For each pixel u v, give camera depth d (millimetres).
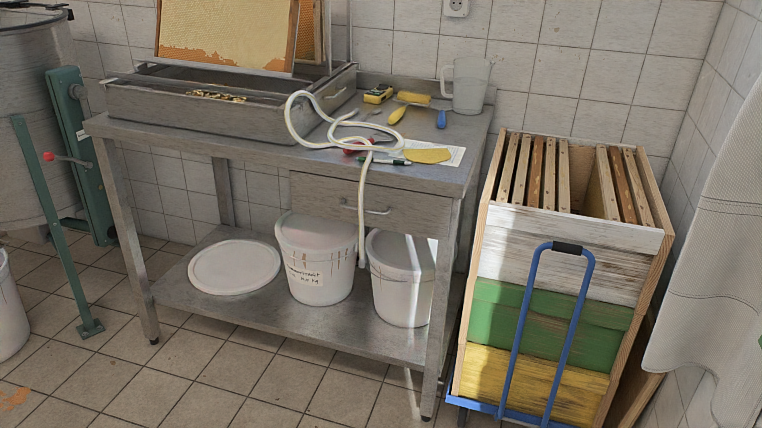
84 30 2007
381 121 1498
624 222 1168
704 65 1421
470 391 1538
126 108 1420
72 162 1699
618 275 1214
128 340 1874
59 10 1781
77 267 2236
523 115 1655
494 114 1681
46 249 2344
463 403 1524
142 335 1897
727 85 1228
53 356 1797
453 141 1384
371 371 1783
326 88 1460
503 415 1499
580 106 1589
